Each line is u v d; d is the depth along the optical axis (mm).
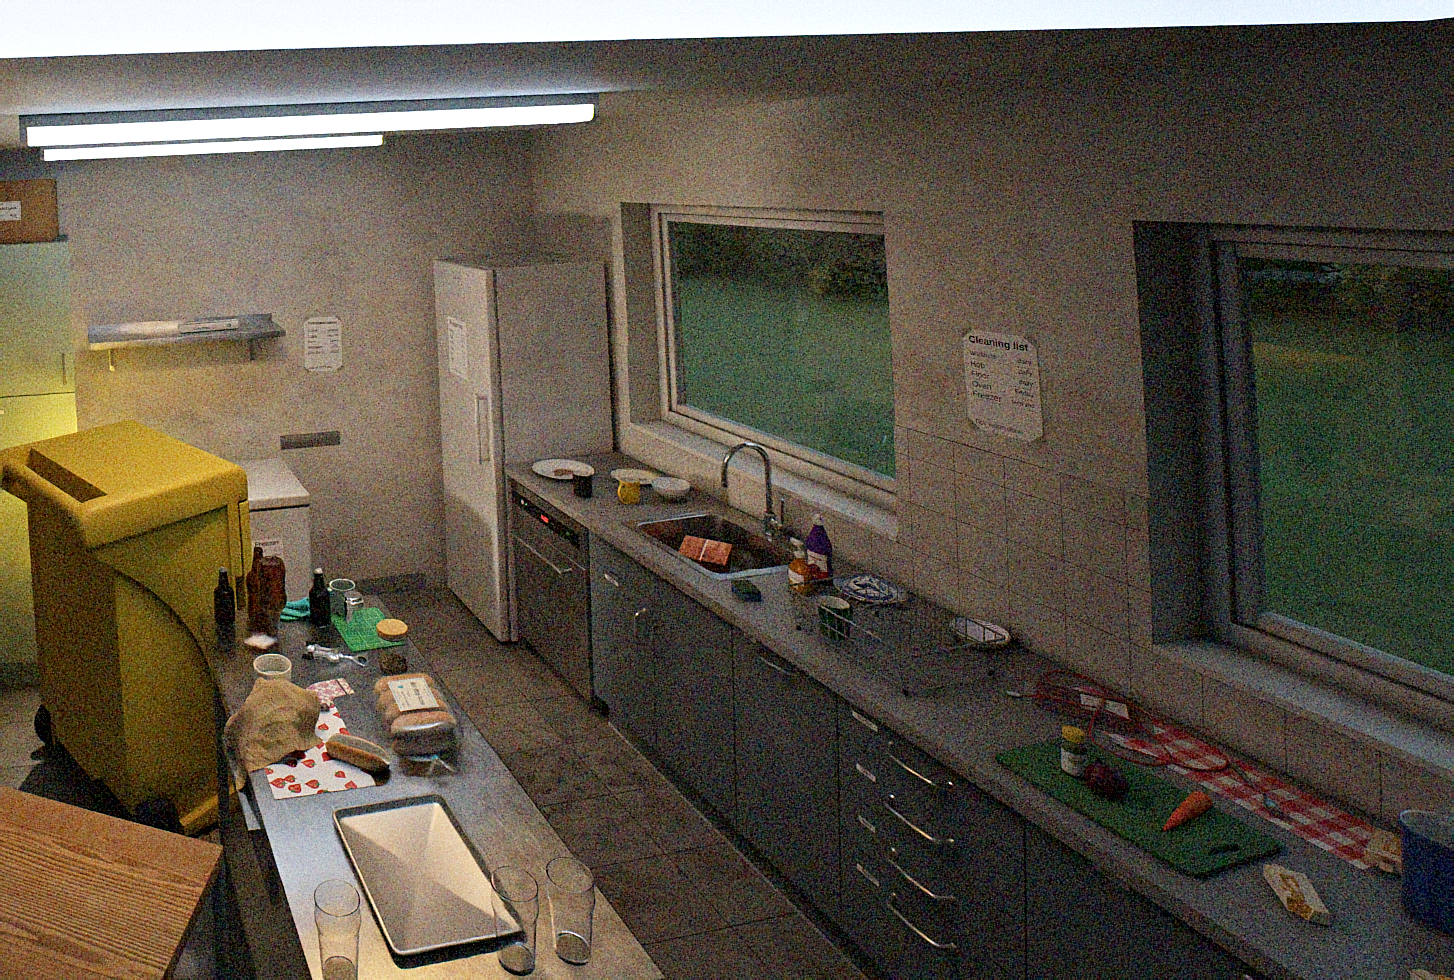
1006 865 1789
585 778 3111
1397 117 1535
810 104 2963
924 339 2559
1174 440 1984
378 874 1703
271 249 4705
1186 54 1866
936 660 2242
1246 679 1780
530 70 1578
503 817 1838
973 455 2401
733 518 3263
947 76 2223
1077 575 2121
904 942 2031
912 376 2601
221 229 4681
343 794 1948
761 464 3364
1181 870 1494
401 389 4744
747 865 2639
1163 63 1921
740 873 2610
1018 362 2276
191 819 2936
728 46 1338
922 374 2568
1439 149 1480
